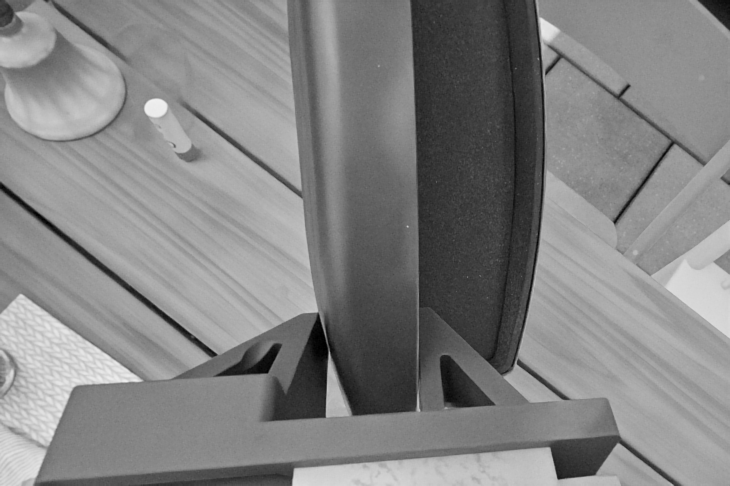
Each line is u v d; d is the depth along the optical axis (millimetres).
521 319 176
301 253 359
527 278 173
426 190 168
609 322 387
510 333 179
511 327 179
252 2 396
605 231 730
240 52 385
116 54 382
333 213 93
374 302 100
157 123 315
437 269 175
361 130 89
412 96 90
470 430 76
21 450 287
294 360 98
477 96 166
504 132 172
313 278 135
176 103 367
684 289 731
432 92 161
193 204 354
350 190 91
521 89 166
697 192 559
